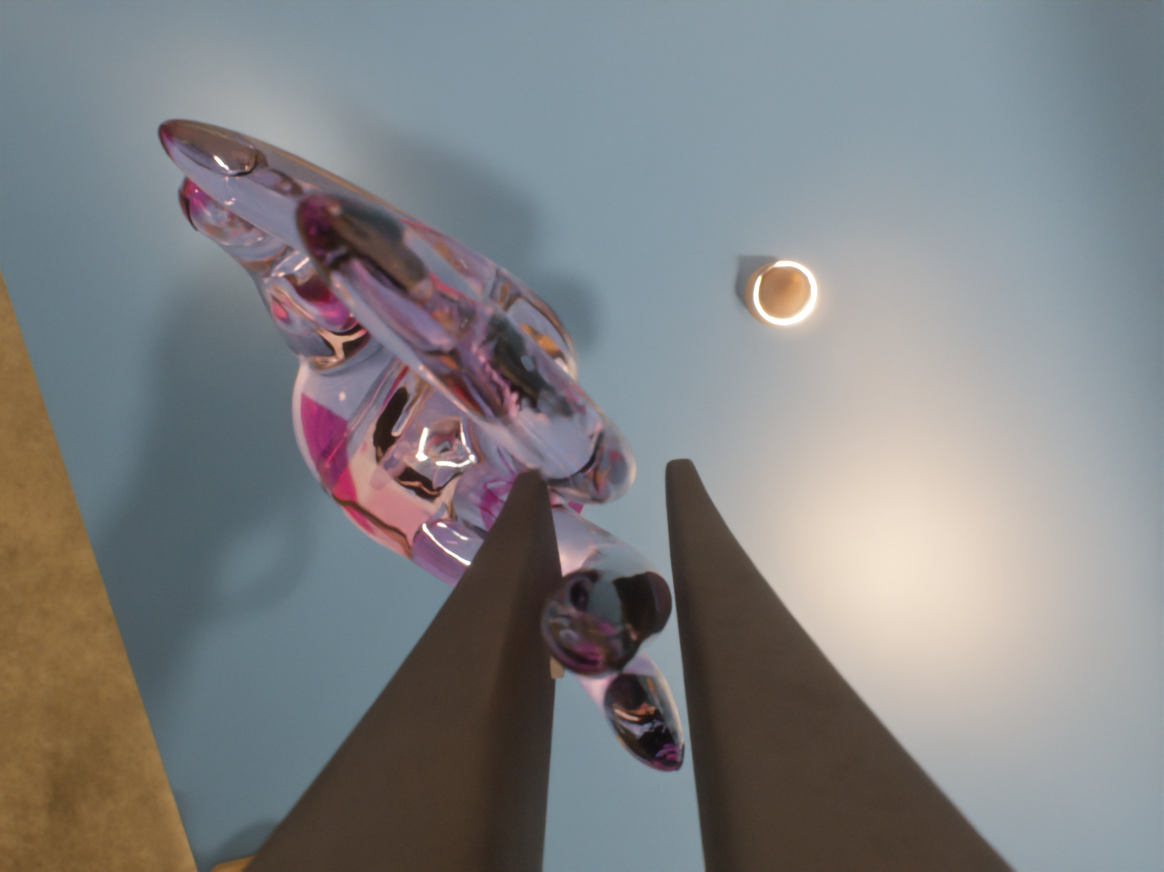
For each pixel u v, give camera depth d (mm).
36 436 1342
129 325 349
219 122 338
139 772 1360
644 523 326
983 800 316
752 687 59
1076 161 295
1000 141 298
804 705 57
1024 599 308
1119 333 297
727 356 317
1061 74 294
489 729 60
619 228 319
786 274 269
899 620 315
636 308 320
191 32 336
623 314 321
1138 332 296
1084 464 302
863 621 317
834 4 302
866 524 314
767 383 315
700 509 82
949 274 304
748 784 52
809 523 317
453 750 57
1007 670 311
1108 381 299
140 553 356
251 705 354
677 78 312
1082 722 309
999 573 309
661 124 314
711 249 315
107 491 356
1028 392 303
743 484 319
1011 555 308
